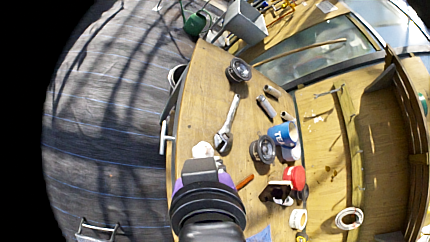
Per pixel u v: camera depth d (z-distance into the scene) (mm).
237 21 729
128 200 613
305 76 746
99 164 484
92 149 446
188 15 1189
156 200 787
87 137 412
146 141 822
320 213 569
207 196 84
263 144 413
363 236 358
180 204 77
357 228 387
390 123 361
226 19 775
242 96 438
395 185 308
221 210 83
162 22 900
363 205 401
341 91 529
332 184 557
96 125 487
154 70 899
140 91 802
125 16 465
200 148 261
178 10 1052
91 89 414
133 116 753
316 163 638
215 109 348
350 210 425
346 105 523
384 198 339
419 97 145
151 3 684
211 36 1153
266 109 498
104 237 313
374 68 401
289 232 512
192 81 305
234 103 392
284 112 606
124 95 687
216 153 328
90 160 420
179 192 87
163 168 894
